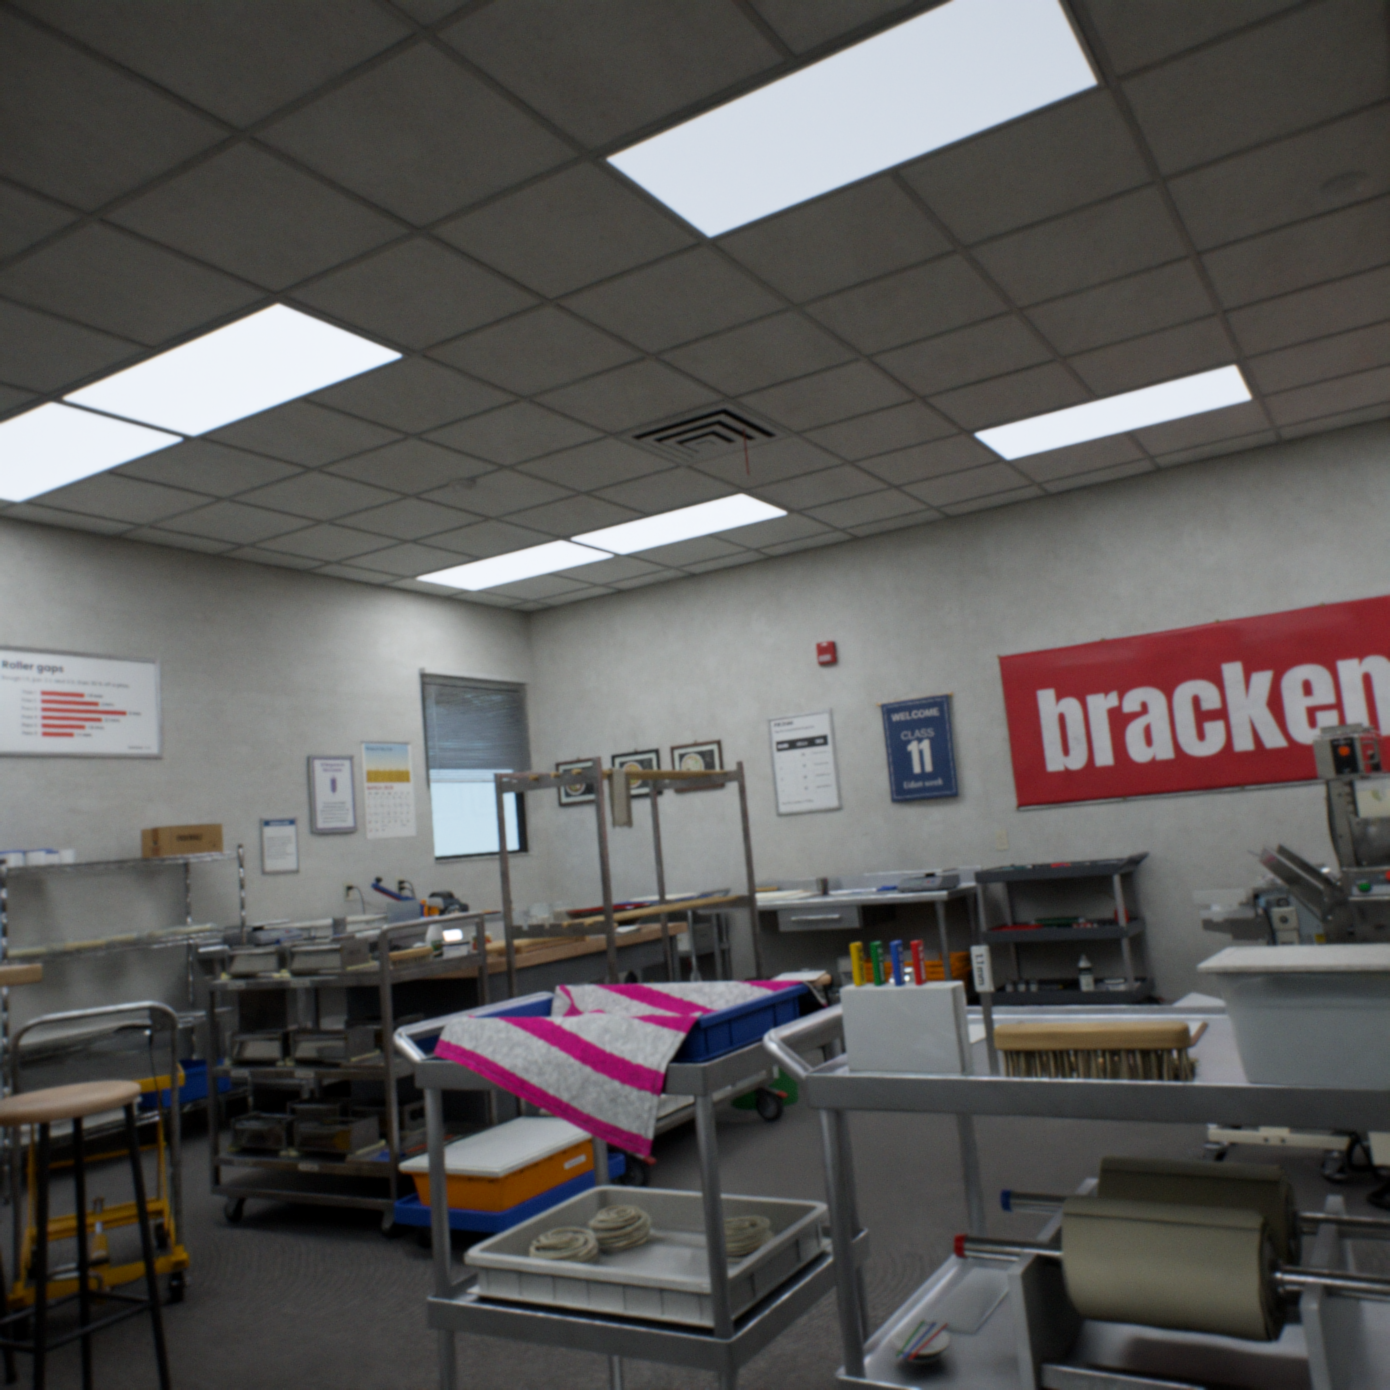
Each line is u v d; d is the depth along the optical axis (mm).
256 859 6730
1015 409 5594
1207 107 3315
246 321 4005
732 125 3161
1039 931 6526
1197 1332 1354
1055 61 3030
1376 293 4684
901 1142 4537
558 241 3683
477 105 2997
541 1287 1787
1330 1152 3654
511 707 8754
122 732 6152
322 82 2863
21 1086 3712
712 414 5269
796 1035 1585
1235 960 1328
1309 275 4457
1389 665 6202
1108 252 4108
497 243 3662
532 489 6112
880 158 3382
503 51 2810
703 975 8162
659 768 8420
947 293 4299
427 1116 1855
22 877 5633
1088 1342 1505
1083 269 4217
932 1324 1548
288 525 6350
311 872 7040
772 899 7229
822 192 3529
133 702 6228
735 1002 1998
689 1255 1908
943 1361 1486
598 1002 2133
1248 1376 1387
